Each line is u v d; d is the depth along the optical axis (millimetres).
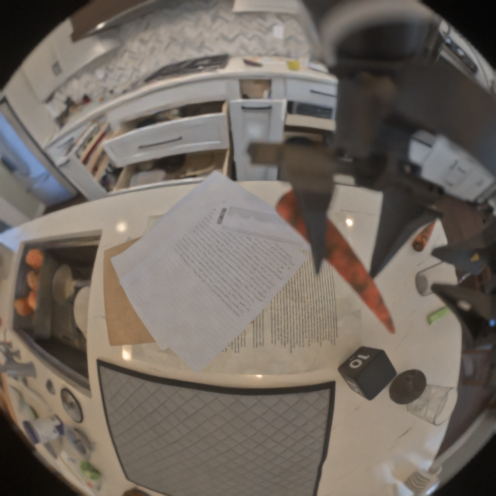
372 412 210
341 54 55
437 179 1359
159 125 846
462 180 1208
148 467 146
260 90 971
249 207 358
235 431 208
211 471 164
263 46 862
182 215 352
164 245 326
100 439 157
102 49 401
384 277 308
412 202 98
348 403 225
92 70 629
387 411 205
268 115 744
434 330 258
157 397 223
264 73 752
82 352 447
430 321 258
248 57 907
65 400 172
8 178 670
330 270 315
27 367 157
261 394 233
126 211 365
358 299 295
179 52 829
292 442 197
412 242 335
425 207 84
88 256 505
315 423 208
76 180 858
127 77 904
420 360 238
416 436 154
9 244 348
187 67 741
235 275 307
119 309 283
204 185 382
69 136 825
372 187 98
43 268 394
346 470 152
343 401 228
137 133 860
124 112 863
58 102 672
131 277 289
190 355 262
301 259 322
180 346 265
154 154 1060
